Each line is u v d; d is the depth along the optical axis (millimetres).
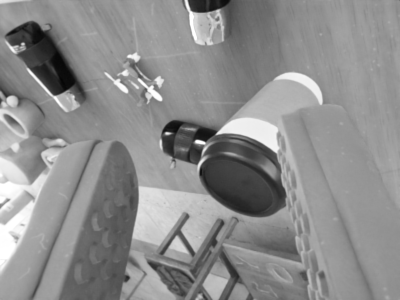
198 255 2000
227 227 2018
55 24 384
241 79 298
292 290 1853
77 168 57
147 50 335
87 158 60
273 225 1897
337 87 257
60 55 411
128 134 459
